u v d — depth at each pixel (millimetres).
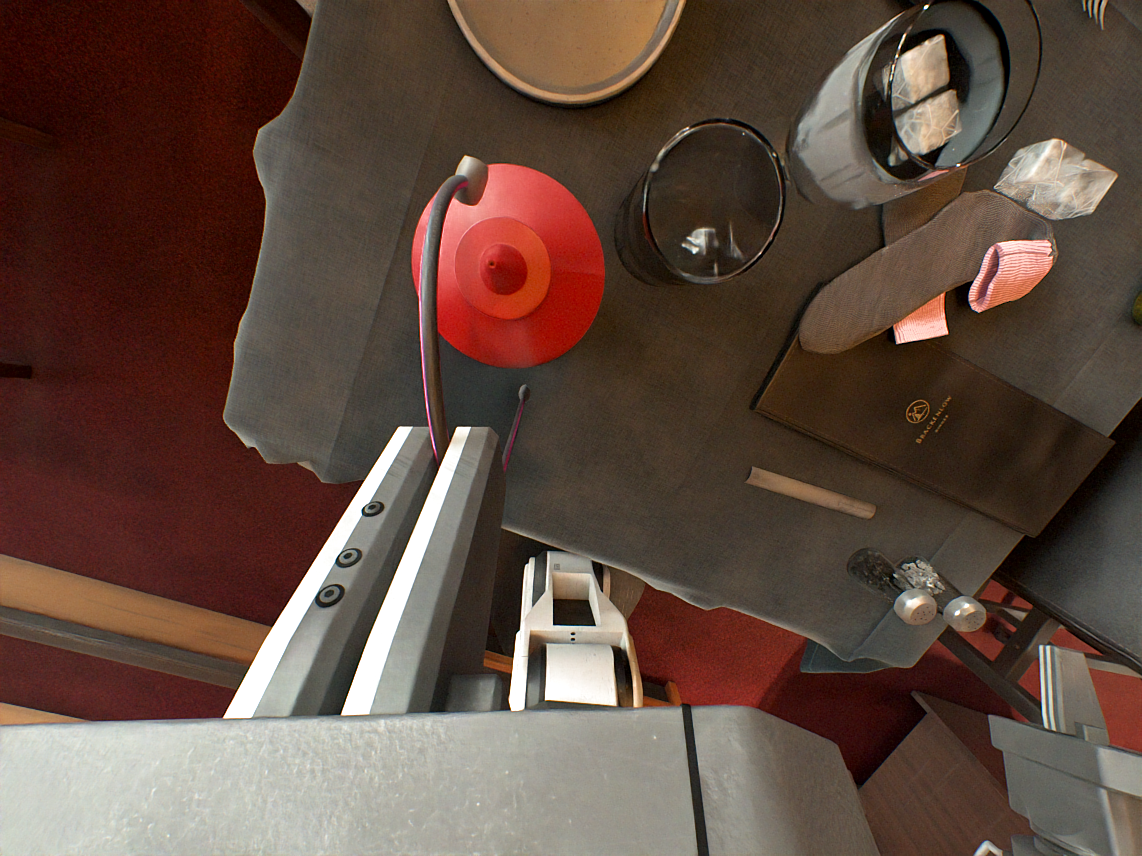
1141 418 526
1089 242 379
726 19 305
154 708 1152
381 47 293
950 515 463
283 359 353
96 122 878
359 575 61
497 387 376
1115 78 338
